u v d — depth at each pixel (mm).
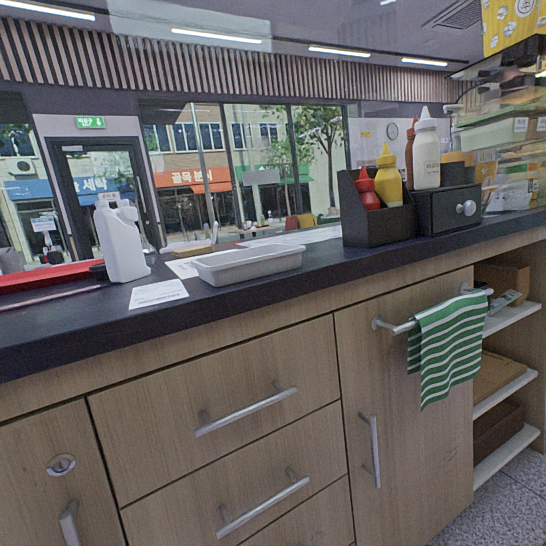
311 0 3709
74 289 622
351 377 618
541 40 800
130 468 437
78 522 416
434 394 634
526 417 1160
